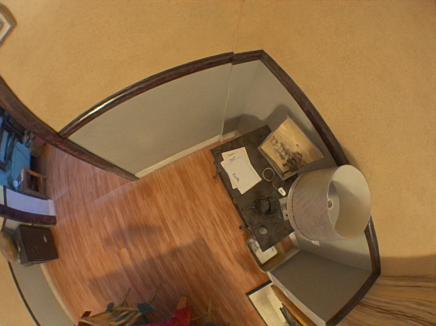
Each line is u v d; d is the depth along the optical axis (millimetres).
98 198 1272
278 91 708
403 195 256
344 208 492
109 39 298
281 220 728
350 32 234
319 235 389
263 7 397
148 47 412
